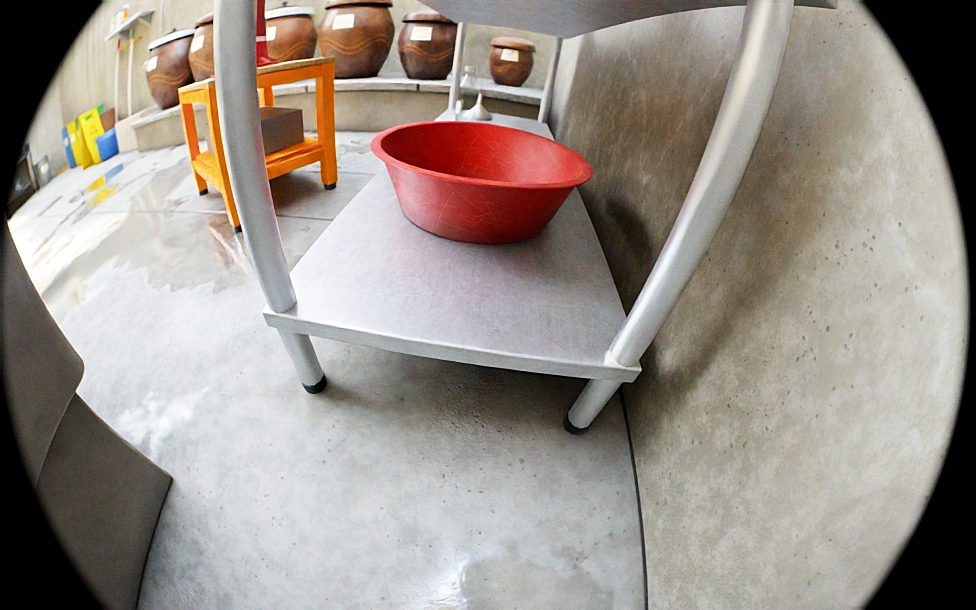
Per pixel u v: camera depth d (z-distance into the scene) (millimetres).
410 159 538
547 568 293
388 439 394
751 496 187
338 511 312
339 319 320
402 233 452
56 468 80
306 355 372
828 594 63
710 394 285
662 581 250
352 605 233
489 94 1257
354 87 1240
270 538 264
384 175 604
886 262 96
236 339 460
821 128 141
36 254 455
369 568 270
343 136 1334
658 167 452
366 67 1308
